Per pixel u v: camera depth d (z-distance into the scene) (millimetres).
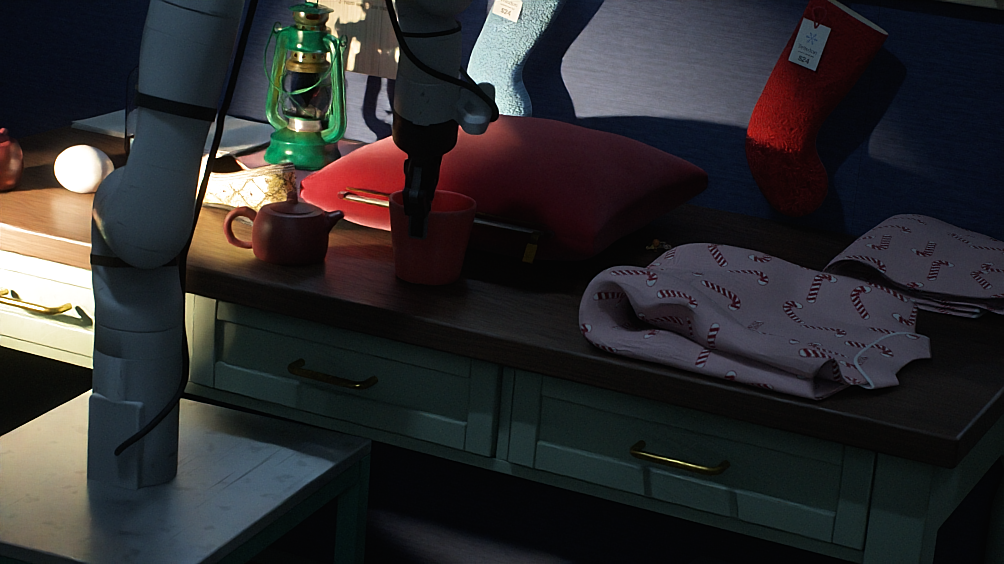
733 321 2399
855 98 2959
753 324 2478
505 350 2441
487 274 2670
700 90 3057
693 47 3047
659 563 3257
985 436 2602
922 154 2935
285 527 2307
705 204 3093
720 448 2397
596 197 2694
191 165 2205
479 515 3380
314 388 2611
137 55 3474
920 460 2250
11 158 2864
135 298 2252
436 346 2481
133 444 2275
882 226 2813
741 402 2325
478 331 2453
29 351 2807
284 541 3560
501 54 3103
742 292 2528
